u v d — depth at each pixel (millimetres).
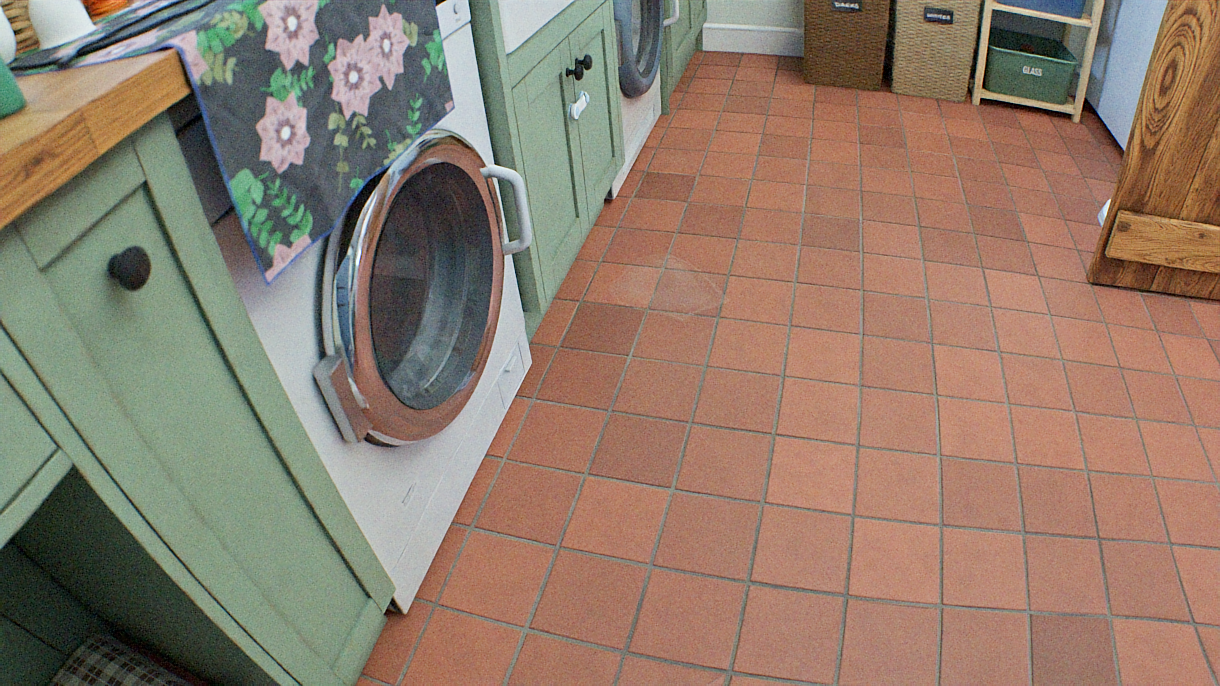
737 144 2207
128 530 489
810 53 2484
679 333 1542
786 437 1301
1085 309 1493
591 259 1776
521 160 1211
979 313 1514
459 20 984
